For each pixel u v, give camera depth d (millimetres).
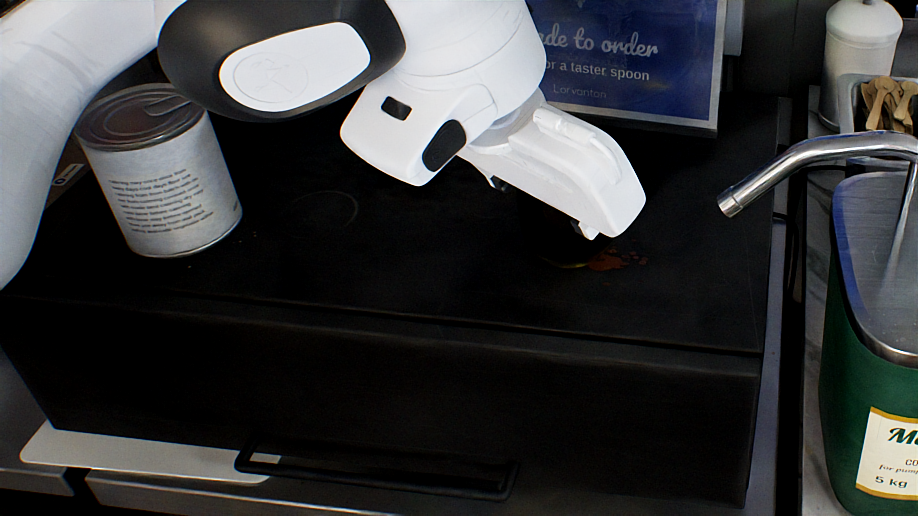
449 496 689
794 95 1272
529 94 530
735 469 689
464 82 495
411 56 478
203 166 666
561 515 727
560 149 539
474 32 479
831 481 724
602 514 730
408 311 651
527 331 647
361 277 677
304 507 726
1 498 780
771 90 1271
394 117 502
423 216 738
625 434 676
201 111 658
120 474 740
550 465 711
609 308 662
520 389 657
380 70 455
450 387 664
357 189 763
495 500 686
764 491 754
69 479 747
